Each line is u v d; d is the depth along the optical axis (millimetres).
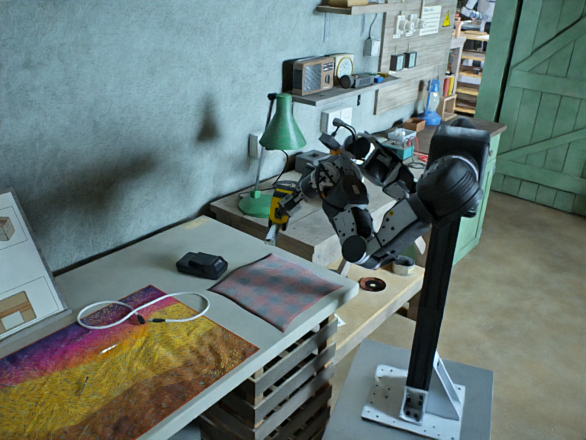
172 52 1568
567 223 3693
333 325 1528
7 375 1101
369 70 2434
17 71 1246
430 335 1355
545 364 2381
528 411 2127
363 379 1574
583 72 3497
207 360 1164
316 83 2006
